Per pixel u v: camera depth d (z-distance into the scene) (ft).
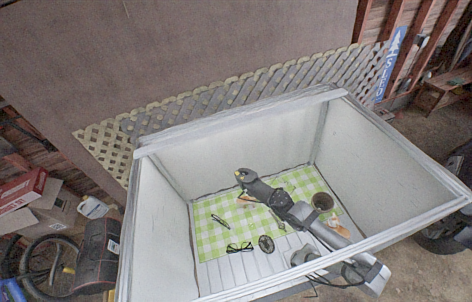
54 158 4.985
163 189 2.720
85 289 3.797
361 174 2.447
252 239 3.020
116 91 3.661
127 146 4.513
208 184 3.510
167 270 2.024
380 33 5.278
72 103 3.529
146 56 3.422
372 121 1.880
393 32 5.036
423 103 7.410
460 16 5.608
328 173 3.322
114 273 4.297
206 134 2.108
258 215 3.282
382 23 5.048
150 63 3.524
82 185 6.036
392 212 2.069
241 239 3.050
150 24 3.106
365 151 2.244
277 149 3.264
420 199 1.662
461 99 7.816
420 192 1.643
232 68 4.067
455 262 4.088
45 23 2.631
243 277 2.665
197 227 3.320
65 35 2.817
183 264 2.539
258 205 3.410
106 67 3.326
